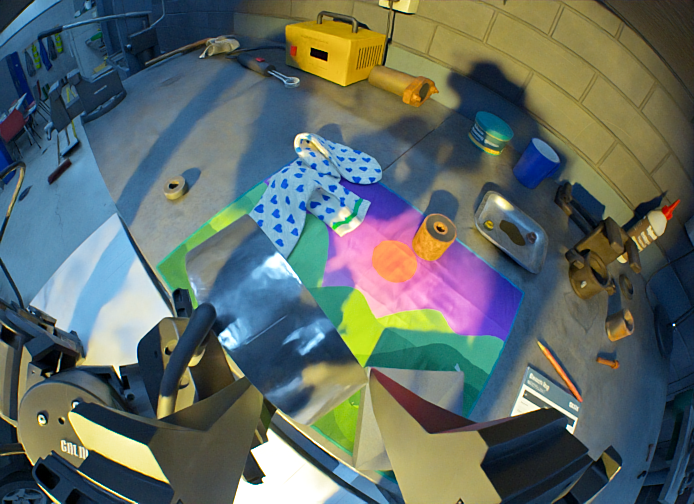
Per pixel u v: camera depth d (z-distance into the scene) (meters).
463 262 0.351
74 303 0.269
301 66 0.580
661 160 0.259
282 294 0.083
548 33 0.306
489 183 0.451
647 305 0.366
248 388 0.086
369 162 0.417
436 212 0.391
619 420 0.226
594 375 0.275
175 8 0.890
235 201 0.356
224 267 0.086
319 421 0.233
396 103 0.554
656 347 0.305
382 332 0.290
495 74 0.467
